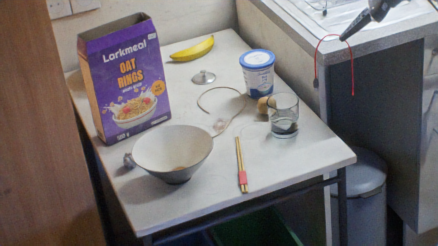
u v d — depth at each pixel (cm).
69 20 227.2
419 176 235.2
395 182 251.2
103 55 185.7
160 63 196.7
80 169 179.3
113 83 190.5
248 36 244.0
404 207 250.3
